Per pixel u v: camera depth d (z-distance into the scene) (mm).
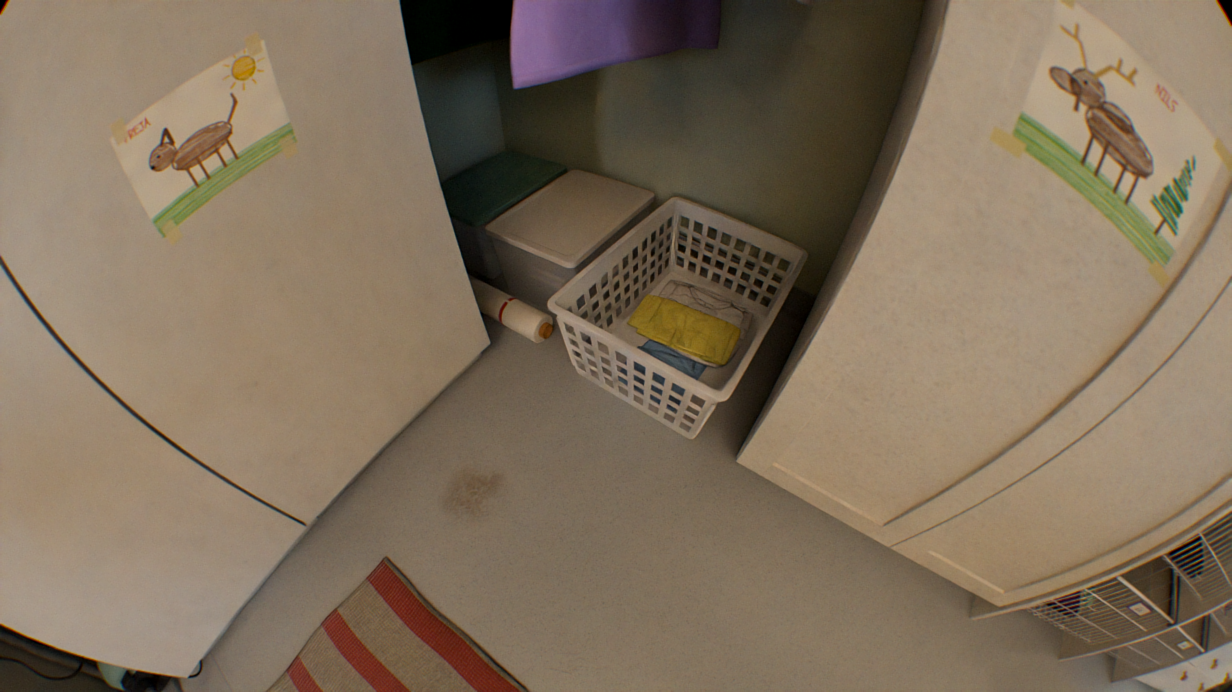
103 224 167
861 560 705
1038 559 375
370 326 610
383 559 700
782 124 773
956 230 265
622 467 857
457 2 600
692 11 573
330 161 410
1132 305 149
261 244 379
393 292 621
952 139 213
